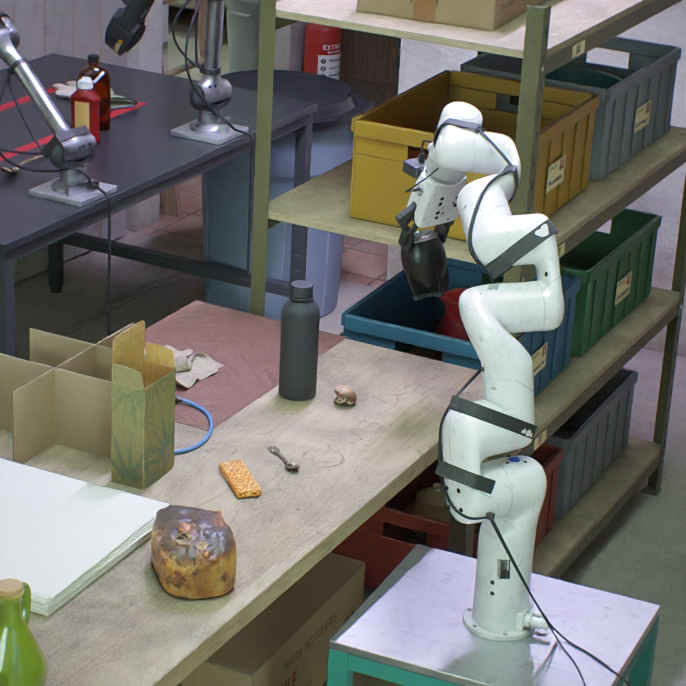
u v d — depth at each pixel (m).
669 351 5.165
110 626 2.952
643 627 3.385
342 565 4.023
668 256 6.116
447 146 3.422
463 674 3.216
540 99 3.822
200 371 3.850
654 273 6.157
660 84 4.728
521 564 3.287
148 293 6.492
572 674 3.232
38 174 5.041
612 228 5.048
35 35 6.276
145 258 6.231
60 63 6.088
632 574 4.866
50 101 4.879
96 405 3.457
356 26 3.937
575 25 4.006
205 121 5.411
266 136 4.115
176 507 3.116
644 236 4.878
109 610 2.996
